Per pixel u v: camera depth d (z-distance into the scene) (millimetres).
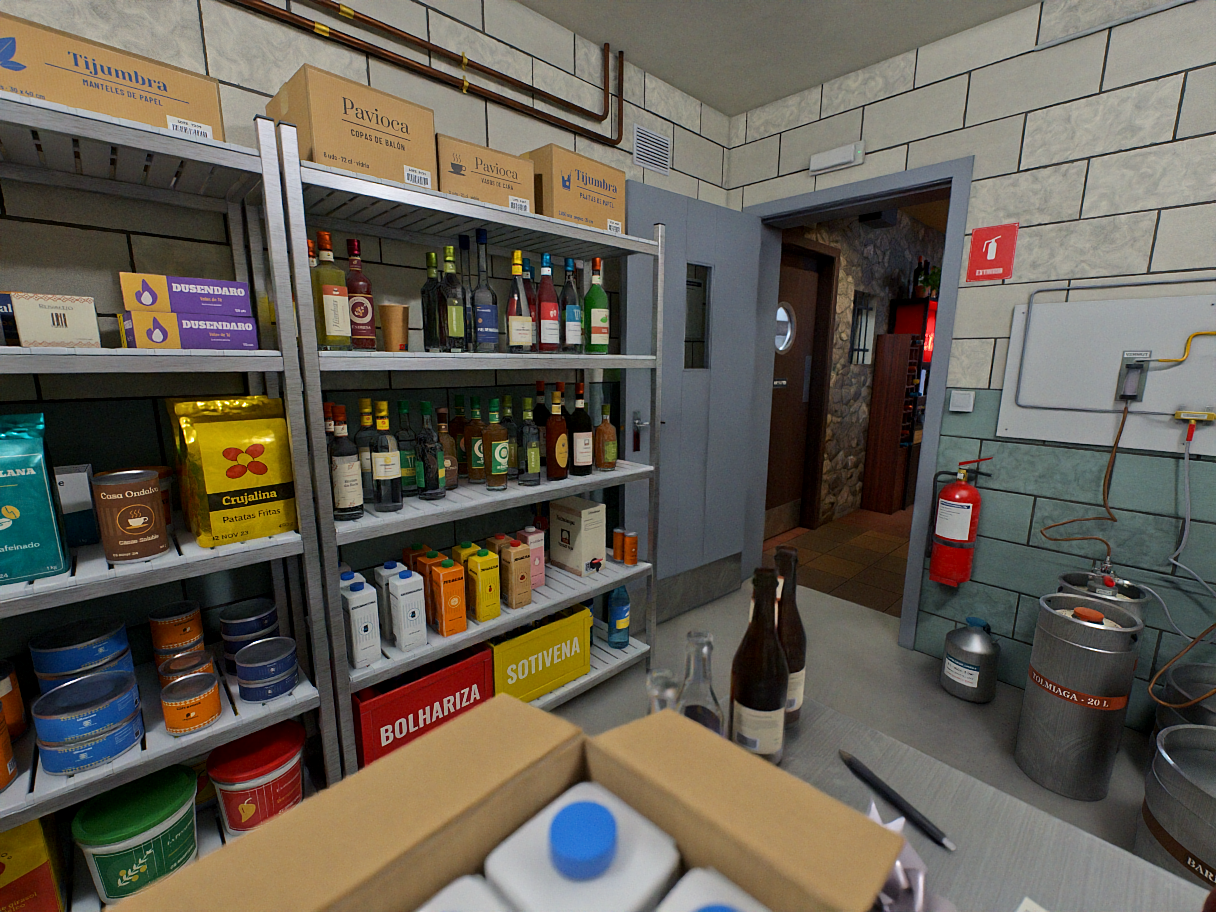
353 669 1397
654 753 315
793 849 252
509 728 329
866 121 2316
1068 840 509
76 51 936
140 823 1136
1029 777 1700
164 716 1148
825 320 3883
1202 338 1681
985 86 2006
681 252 2376
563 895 246
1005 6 1890
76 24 1187
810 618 2740
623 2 1886
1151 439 1791
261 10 1381
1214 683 1708
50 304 933
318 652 1295
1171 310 1721
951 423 2226
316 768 1716
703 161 2685
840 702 2070
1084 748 1584
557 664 1896
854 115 2348
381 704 1449
